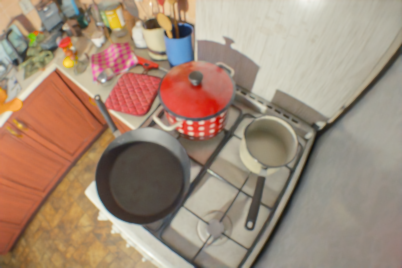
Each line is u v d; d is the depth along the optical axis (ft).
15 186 2.910
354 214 0.664
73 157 4.301
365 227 0.539
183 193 1.424
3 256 3.000
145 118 2.076
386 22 0.740
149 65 2.395
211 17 1.603
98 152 4.830
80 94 3.723
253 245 1.370
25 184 3.184
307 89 1.537
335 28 1.025
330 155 1.337
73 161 4.525
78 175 4.496
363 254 0.450
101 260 3.457
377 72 1.193
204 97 1.434
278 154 1.669
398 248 0.306
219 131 1.741
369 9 0.772
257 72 1.766
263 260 1.285
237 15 1.438
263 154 1.675
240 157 1.805
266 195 1.614
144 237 1.416
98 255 3.512
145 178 1.588
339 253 0.588
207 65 1.640
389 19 0.711
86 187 4.341
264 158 1.656
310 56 1.305
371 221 0.524
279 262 1.035
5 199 2.718
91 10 2.582
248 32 1.502
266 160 1.646
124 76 2.277
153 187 1.548
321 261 0.665
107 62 2.553
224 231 1.464
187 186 1.423
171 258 1.331
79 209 4.047
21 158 2.906
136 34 2.459
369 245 0.452
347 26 0.956
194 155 1.828
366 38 0.913
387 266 0.301
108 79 2.171
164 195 1.514
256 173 1.721
